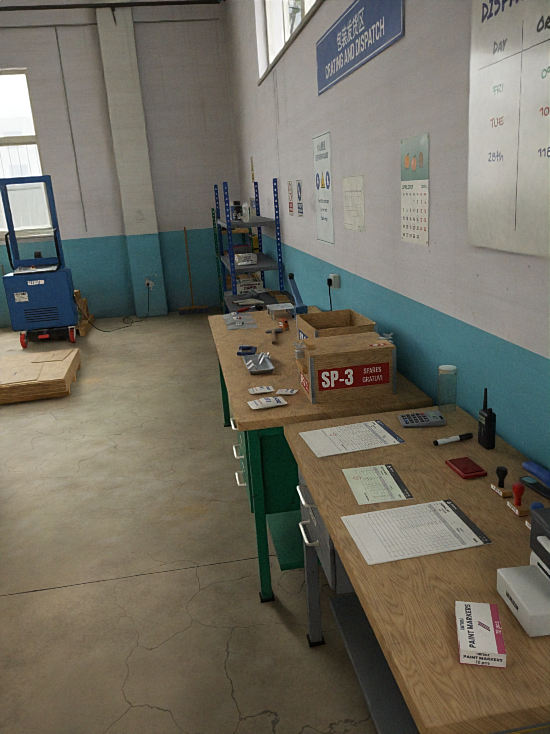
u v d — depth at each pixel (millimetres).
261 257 6627
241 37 7096
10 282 7332
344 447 1937
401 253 2691
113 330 8304
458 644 1078
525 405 1807
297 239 5047
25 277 7342
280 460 2513
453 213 2141
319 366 2450
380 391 2520
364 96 2957
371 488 1666
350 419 2170
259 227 7084
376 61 2739
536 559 1212
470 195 1974
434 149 2238
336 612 2278
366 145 3008
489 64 1773
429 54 2193
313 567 2262
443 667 1044
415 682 1017
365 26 2813
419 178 2396
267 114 5861
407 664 1056
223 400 4563
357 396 2510
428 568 1311
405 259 2650
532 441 1791
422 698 985
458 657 1063
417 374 2658
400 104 2515
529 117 1606
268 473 2521
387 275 2908
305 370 2515
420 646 1095
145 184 8568
